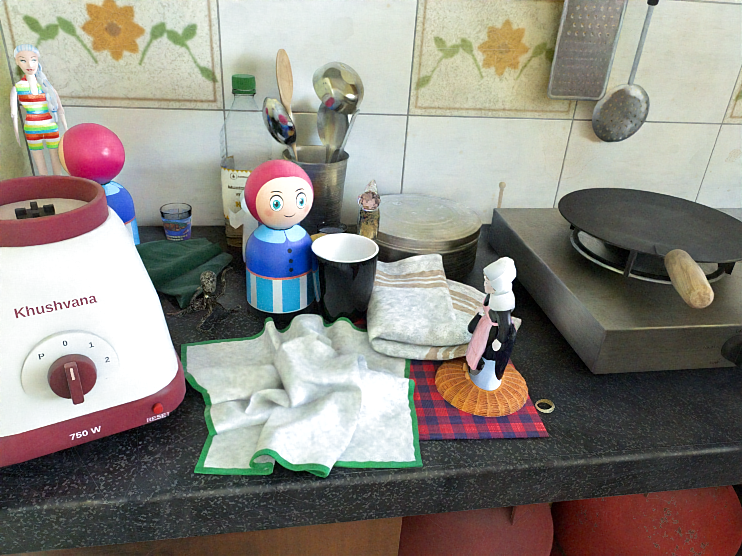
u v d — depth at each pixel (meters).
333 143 0.936
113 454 0.528
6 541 0.481
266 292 0.727
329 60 0.900
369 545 0.581
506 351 0.598
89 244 0.512
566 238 0.837
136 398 0.528
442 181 1.027
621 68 0.983
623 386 0.667
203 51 0.865
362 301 0.721
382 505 0.535
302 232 0.733
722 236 0.764
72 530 0.487
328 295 0.708
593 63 0.938
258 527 0.522
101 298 0.505
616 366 0.648
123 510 0.486
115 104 0.880
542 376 0.674
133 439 0.546
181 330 0.712
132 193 0.948
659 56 0.983
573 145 1.036
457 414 0.602
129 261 0.535
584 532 1.036
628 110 0.990
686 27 0.967
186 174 0.947
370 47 0.901
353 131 0.959
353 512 0.534
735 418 0.629
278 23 0.863
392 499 0.534
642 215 0.818
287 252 0.708
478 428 0.586
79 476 0.504
